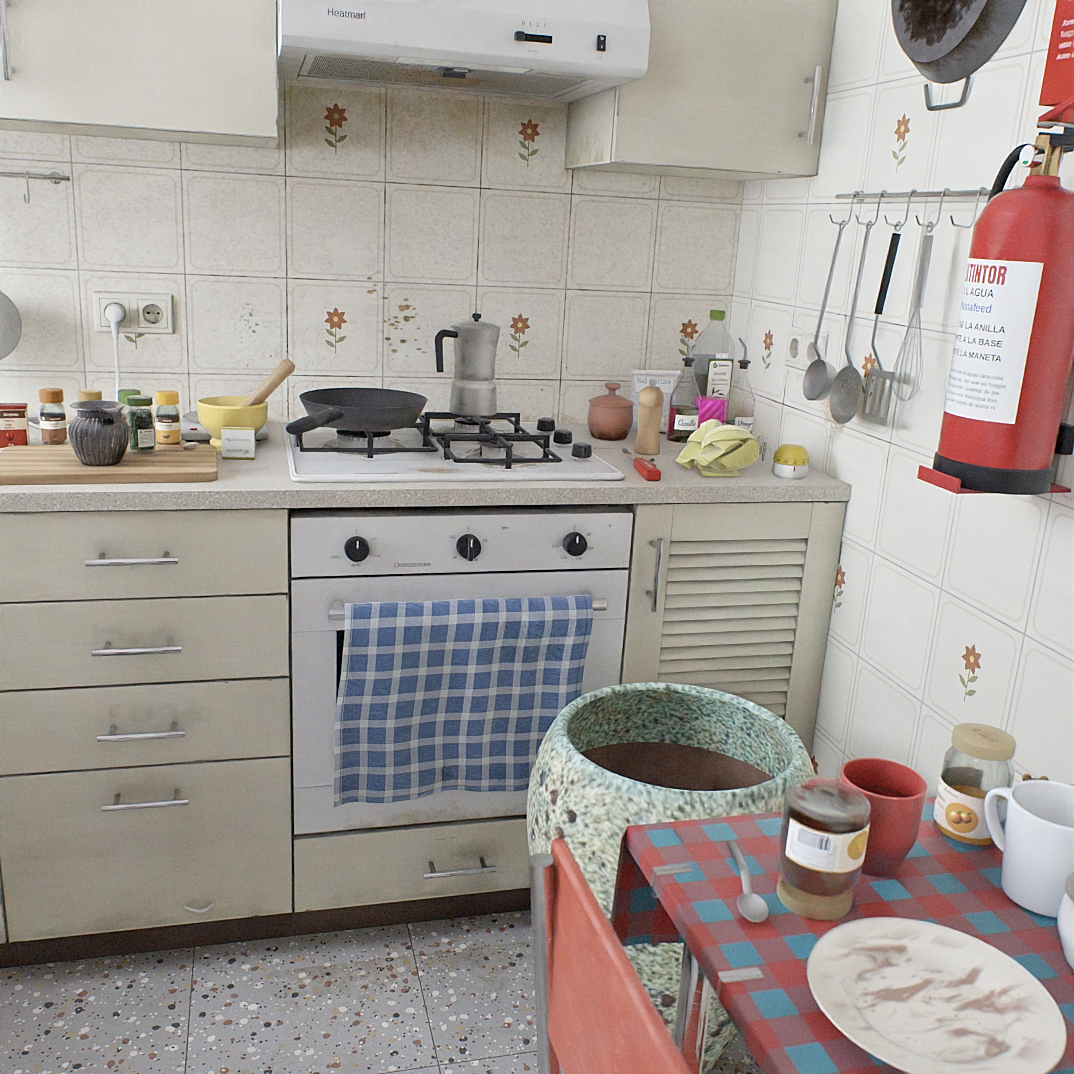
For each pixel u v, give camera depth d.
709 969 0.889
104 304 2.120
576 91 2.038
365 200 2.193
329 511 1.797
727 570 1.979
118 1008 1.837
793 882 0.944
